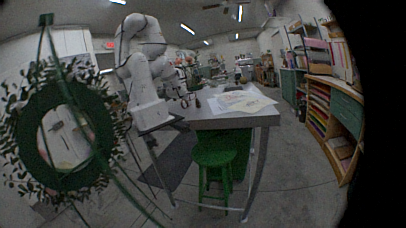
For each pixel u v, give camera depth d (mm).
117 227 880
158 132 2905
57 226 793
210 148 740
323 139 607
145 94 435
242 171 914
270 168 966
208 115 496
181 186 1251
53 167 211
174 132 2648
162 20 2449
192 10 2106
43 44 959
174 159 1750
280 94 2766
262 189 811
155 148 2234
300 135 1074
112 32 2305
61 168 272
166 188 909
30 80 169
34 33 752
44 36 927
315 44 472
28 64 792
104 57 3862
